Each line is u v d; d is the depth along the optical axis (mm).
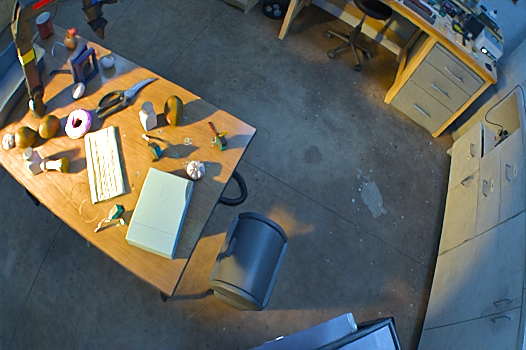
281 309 1714
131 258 873
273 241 1327
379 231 2081
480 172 1935
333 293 1840
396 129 2452
